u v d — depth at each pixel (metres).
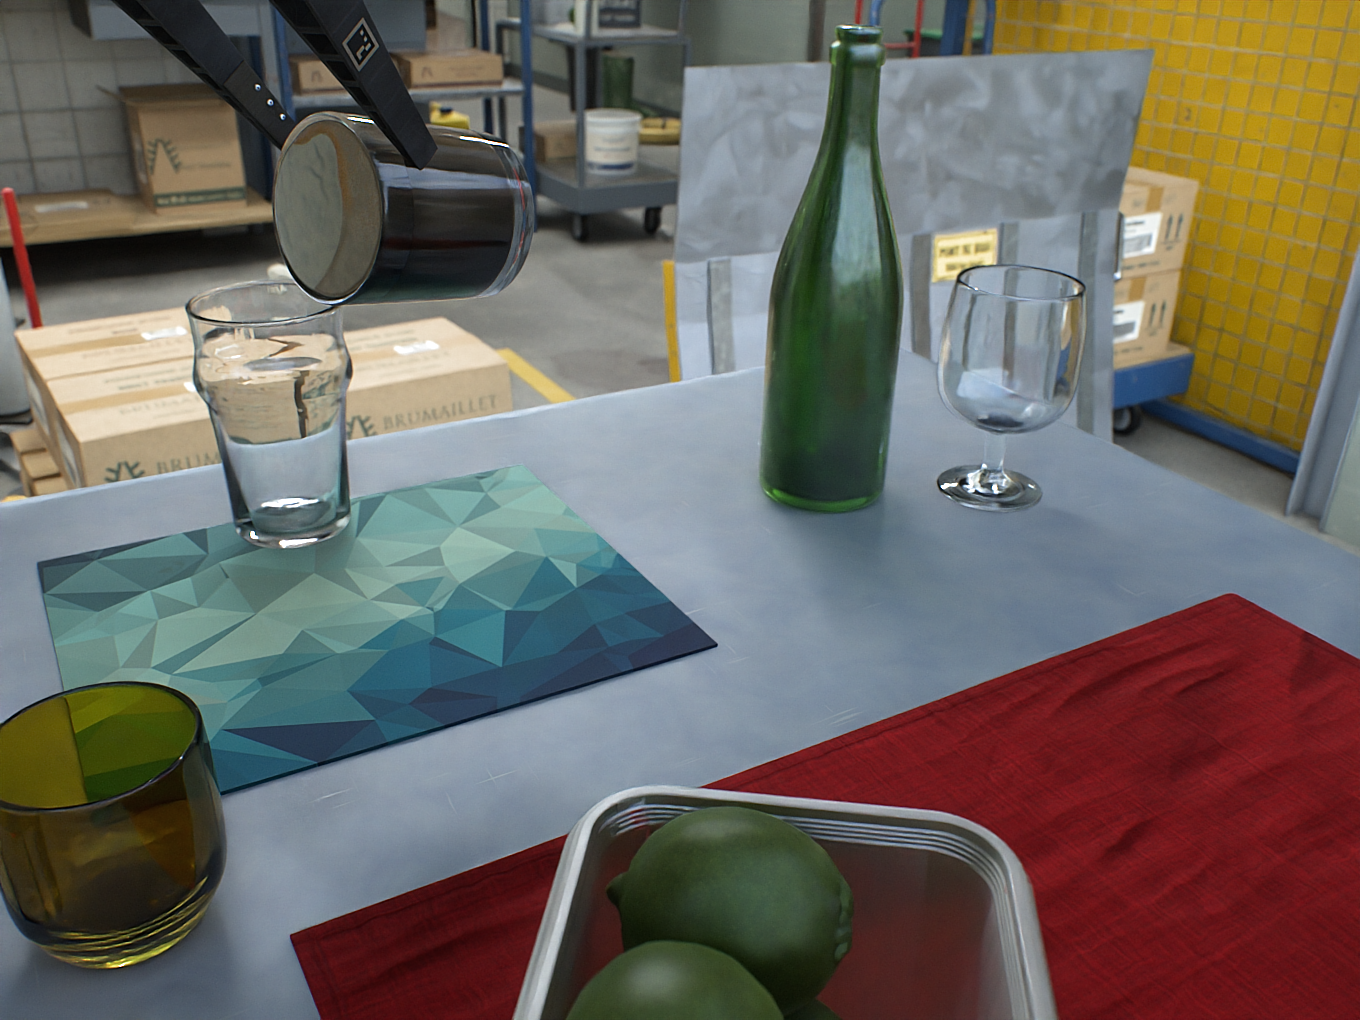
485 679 0.624
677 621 0.680
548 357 3.333
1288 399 2.786
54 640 0.646
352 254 0.534
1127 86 2.237
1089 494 0.849
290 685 0.615
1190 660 0.660
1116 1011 0.447
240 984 0.448
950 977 0.395
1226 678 0.645
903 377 1.053
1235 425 2.921
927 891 0.392
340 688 0.614
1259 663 0.659
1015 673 0.644
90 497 0.804
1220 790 0.562
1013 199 2.220
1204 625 0.693
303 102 3.986
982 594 0.720
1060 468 0.888
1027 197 2.236
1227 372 2.910
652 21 6.775
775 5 5.775
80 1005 0.438
